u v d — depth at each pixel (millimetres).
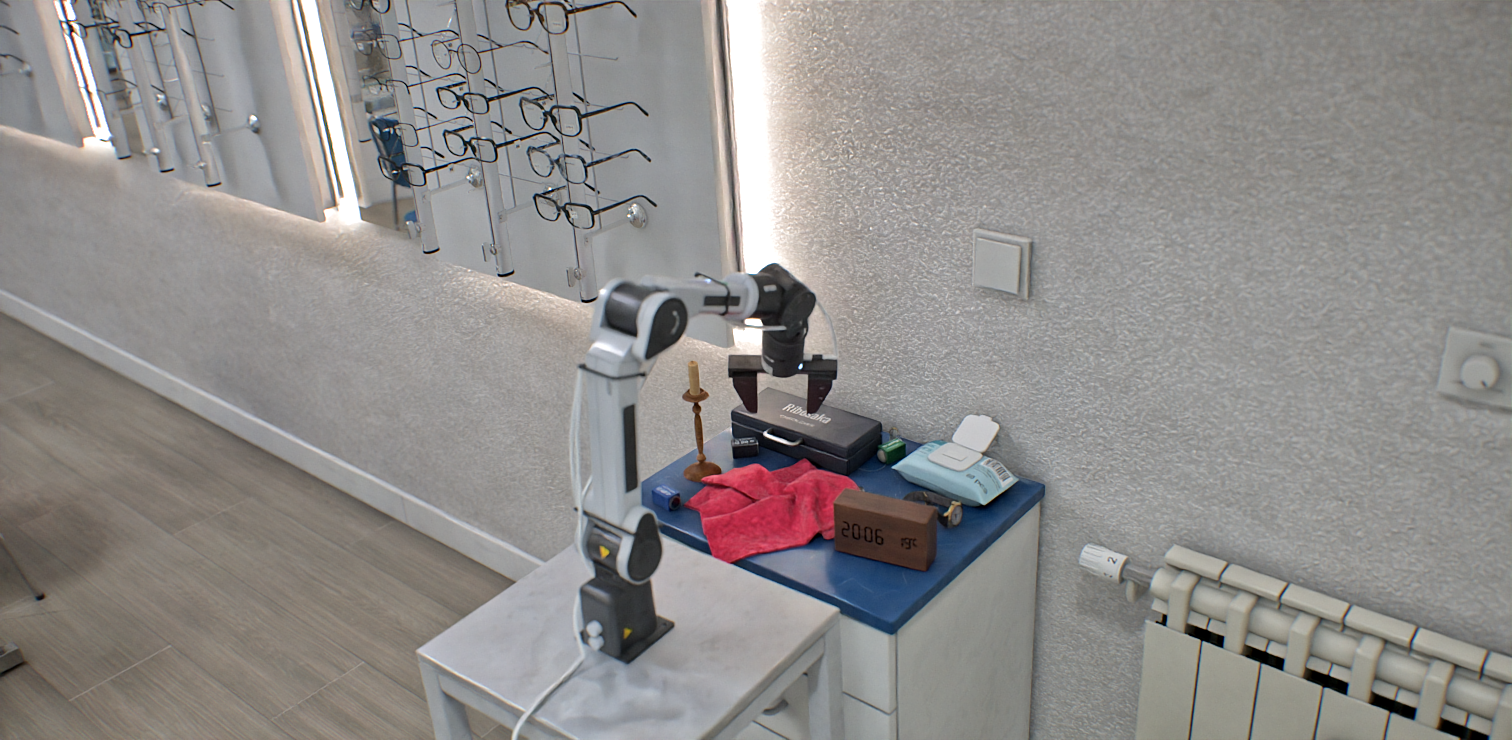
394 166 2226
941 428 1971
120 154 3028
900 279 1910
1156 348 1672
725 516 1783
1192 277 1600
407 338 2935
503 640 1533
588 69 2050
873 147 1849
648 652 1497
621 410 1392
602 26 1991
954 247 1823
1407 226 1409
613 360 1369
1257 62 1447
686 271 2082
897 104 1792
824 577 1676
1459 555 1513
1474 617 1530
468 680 1471
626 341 1383
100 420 3921
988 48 1664
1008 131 1692
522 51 2140
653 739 1363
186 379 3908
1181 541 1762
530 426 2736
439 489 3114
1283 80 1436
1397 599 1586
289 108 2709
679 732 1370
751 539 1758
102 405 4017
